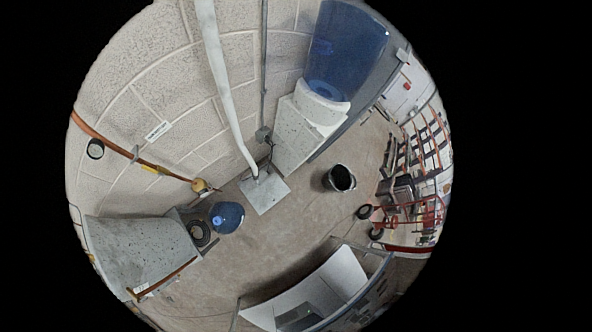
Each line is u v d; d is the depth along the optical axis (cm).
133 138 21.6
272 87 46.8
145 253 23.1
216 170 81.7
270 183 120.0
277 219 106.2
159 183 46.4
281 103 52.8
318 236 97.4
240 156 89.5
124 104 12.9
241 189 117.7
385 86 20.8
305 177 121.9
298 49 31.5
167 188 54.7
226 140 60.7
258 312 47.7
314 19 16.6
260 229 102.6
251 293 72.8
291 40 26.1
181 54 15.2
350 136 145.1
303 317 31.6
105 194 18.3
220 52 17.9
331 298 47.5
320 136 44.5
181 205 85.6
